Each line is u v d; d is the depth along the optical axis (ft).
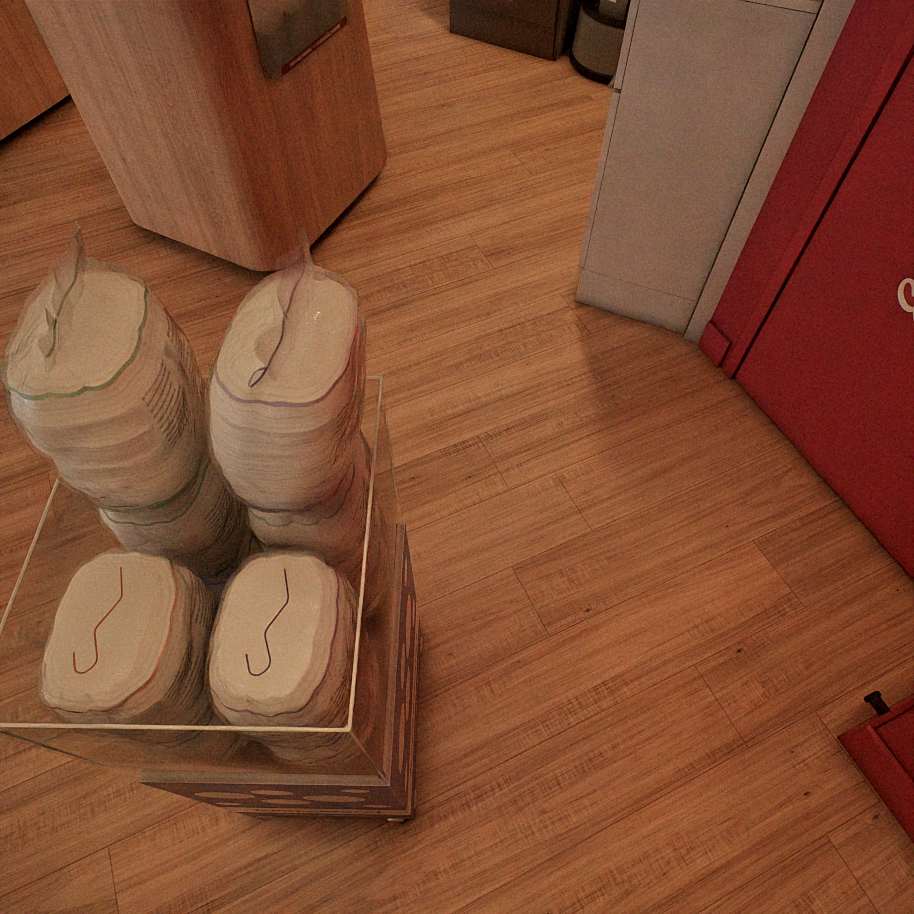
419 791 4.300
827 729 4.479
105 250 7.129
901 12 3.661
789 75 4.349
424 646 4.806
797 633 4.832
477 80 8.877
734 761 4.378
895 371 4.512
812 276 4.859
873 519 5.160
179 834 4.182
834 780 4.312
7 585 5.088
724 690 4.621
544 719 4.530
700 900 3.972
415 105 8.570
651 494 5.462
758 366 5.722
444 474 5.584
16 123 8.122
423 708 4.576
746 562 5.133
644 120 4.966
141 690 1.912
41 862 4.108
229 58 5.075
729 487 5.491
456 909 3.959
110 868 4.088
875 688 4.619
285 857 4.110
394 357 6.282
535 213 7.392
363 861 4.095
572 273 6.872
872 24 3.825
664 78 4.679
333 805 3.466
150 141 5.959
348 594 2.106
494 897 3.989
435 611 4.946
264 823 4.211
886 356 4.534
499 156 7.965
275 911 3.962
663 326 6.436
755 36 4.258
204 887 4.030
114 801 4.286
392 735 2.826
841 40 4.024
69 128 8.364
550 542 5.239
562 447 5.718
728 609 4.933
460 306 6.633
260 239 6.429
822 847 4.112
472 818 4.215
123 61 5.342
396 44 9.404
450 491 5.495
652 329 6.443
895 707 4.266
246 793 3.026
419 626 4.636
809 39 4.103
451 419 5.889
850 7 3.899
